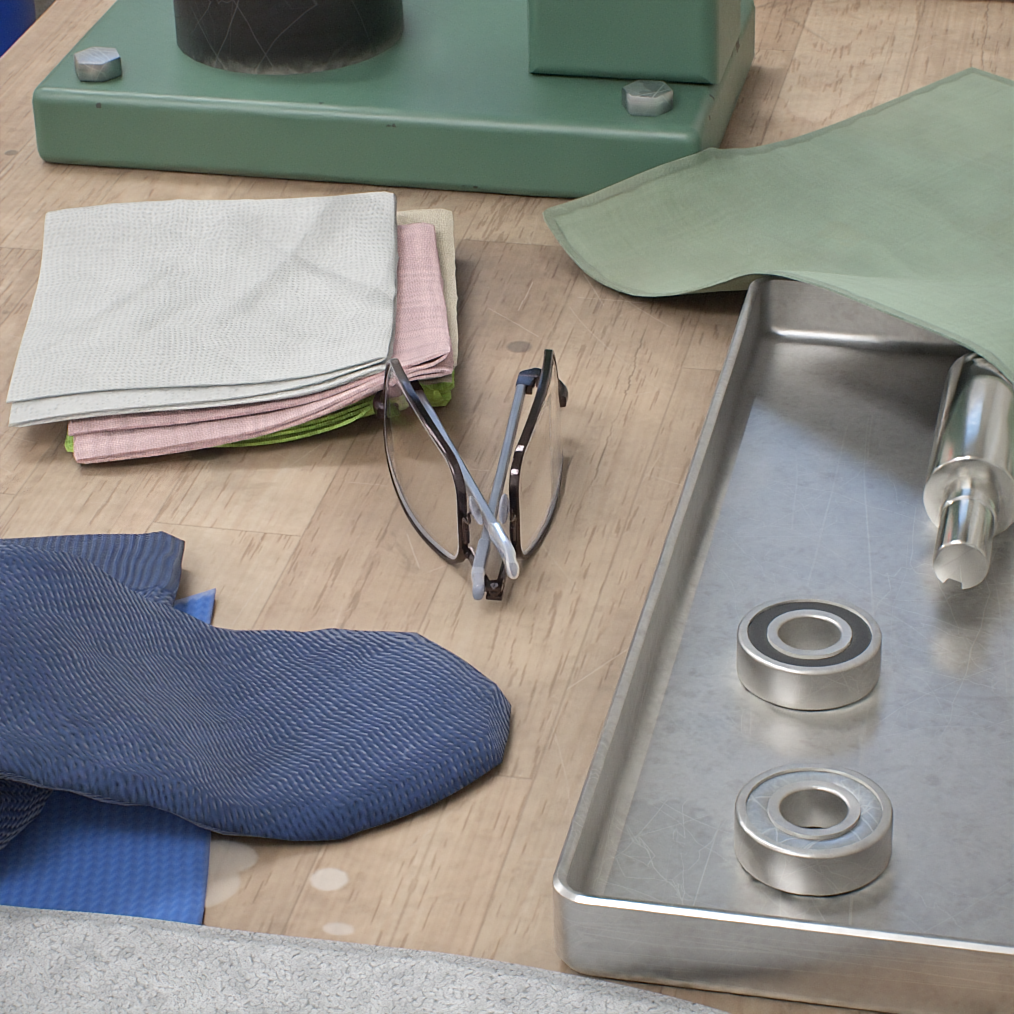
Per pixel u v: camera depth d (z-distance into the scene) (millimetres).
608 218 920
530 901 638
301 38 977
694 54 956
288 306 854
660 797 664
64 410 812
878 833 631
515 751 687
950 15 1090
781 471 792
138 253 883
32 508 791
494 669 717
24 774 629
